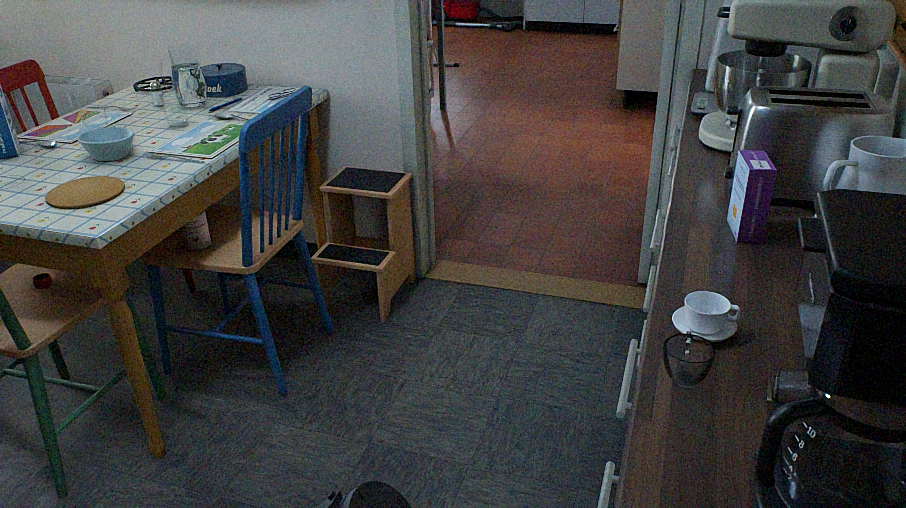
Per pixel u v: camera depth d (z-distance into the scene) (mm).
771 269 1255
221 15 2749
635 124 4533
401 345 2621
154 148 2236
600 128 4487
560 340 2623
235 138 2295
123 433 2264
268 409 2343
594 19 6475
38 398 1922
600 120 4611
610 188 3730
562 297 2862
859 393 624
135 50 2938
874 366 608
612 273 3012
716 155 1699
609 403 2328
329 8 2606
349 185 2698
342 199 2835
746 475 858
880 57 1792
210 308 2859
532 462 2118
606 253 3156
